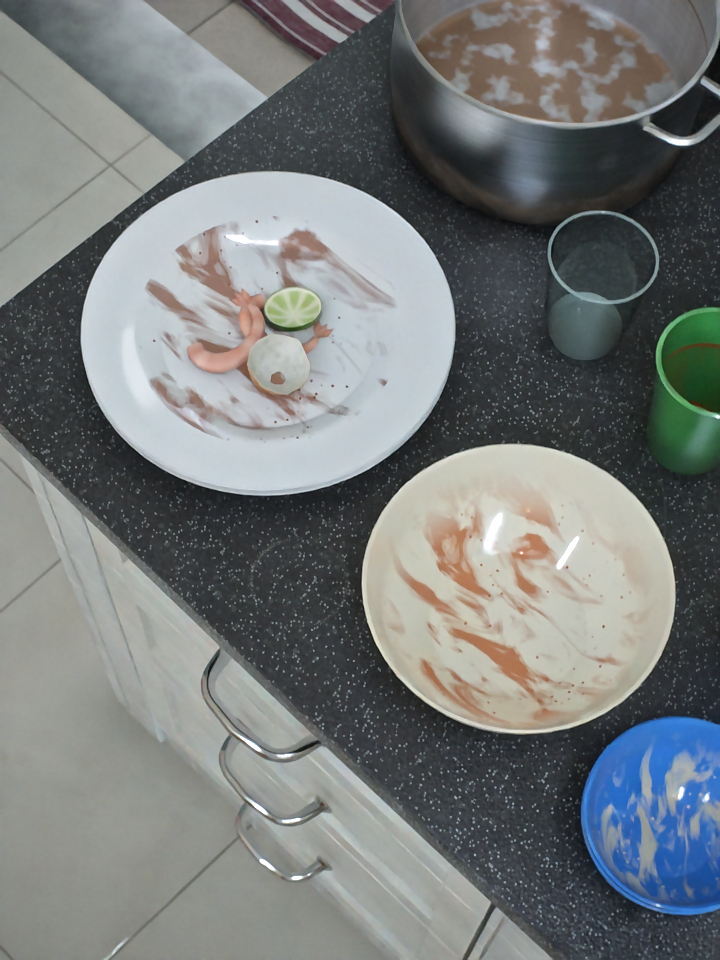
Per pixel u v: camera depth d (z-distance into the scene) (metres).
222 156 1.184
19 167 2.223
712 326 1.020
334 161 1.183
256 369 1.083
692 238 1.158
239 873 1.811
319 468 1.045
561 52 1.228
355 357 1.096
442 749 0.995
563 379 1.107
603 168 1.094
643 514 0.981
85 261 1.144
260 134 1.193
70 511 1.298
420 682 0.980
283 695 1.010
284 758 1.158
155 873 1.809
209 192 1.136
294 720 1.234
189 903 1.795
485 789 0.984
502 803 0.980
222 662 1.188
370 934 1.743
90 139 2.244
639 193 1.149
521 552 1.041
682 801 0.963
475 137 1.085
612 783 0.953
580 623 1.021
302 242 1.132
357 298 1.116
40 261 2.157
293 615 1.032
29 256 2.160
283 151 1.187
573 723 0.922
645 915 0.951
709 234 1.160
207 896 1.799
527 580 1.034
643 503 1.067
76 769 1.860
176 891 1.801
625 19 1.235
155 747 1.873
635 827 0.956
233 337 1.102
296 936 1.781
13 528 1.990
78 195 2.203
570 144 1.066
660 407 1.017
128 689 1.761
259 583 1.041
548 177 1.097
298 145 1.189
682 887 0.932
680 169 1.184
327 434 1.060
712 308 1.006
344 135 1.194
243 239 1.132
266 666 1.017
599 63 1.224
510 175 1.103
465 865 0.965
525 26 1.239
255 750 1.161
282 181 1.141
